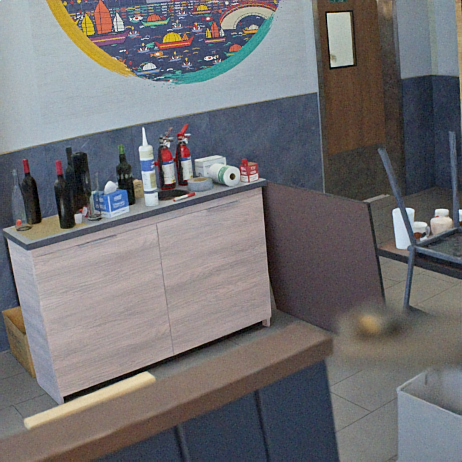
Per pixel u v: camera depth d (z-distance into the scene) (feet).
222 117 16.268
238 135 16.638
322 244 11.707
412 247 8.714
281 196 12.048
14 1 12.816
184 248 11.558
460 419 6.146
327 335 4.737
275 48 16.818
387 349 1.479
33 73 13.408
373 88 19.747
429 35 20.116
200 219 11.633
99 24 14.018
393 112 19.959
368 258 10.899
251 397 4.451
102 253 10.679
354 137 19.653
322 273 12.063
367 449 9.078
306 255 12.214
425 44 20.074
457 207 9.197
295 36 17.108
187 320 11.879
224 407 4.337
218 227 11.882
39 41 13.328
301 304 13.020
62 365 10.620
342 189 19.753
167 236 11.318
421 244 8.846
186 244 11.566
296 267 12.623
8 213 13.659
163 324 11.604
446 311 1.602
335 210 11.047
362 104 19.600
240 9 15.991
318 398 4.783
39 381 11.478
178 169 12.126
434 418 6.444
